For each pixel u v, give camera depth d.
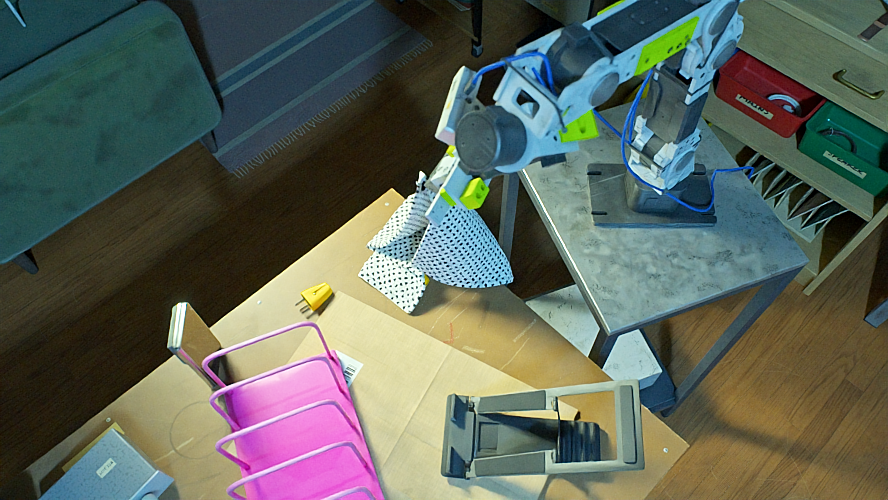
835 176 1.735
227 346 1.037
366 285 1.086
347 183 2.265
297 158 2.326
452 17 2.528
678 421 1.820
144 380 1.012
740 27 0.810
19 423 1.867
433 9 2.561
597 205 1.144
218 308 2.035
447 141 0.723
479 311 1.056
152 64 1.879
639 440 0.810
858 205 1.687
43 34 2.058
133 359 1.957
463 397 0.968
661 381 1.725
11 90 1.697
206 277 2.092
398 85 2.492
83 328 2.013
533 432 0.941
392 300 1.065
